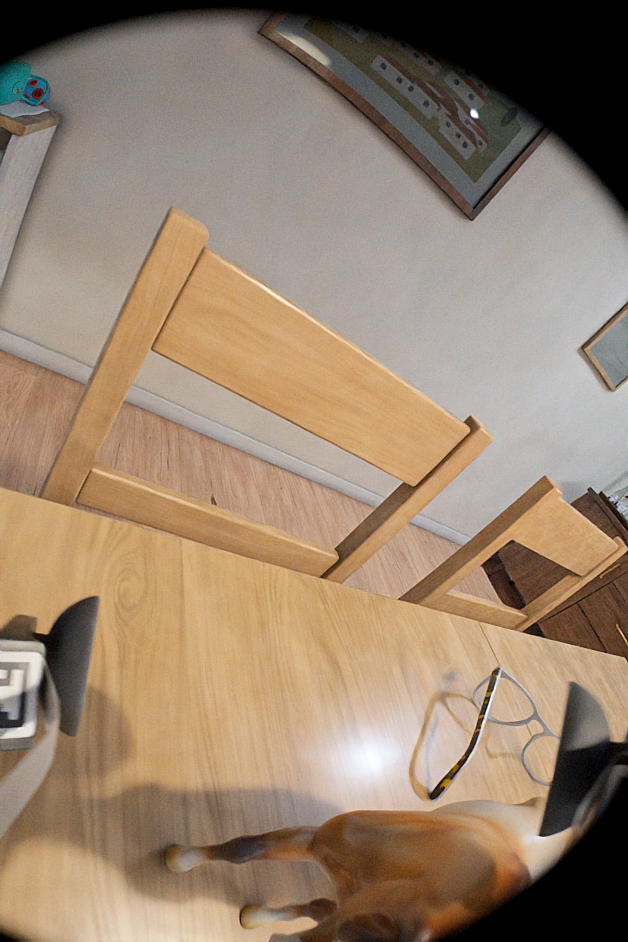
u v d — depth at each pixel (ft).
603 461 7.746
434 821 0.384
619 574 6.701
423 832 0.368
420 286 4.877
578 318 5.343
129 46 2.938
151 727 0.672
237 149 3.688
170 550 0.943
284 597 1.055
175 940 0.483
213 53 3.069
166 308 1.035
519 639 1.719
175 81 3.214
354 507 7.358
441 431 1.440
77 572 0.779
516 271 4.804
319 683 0.937
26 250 4.106
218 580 0.966
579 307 5.215
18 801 0.177
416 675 1.153
